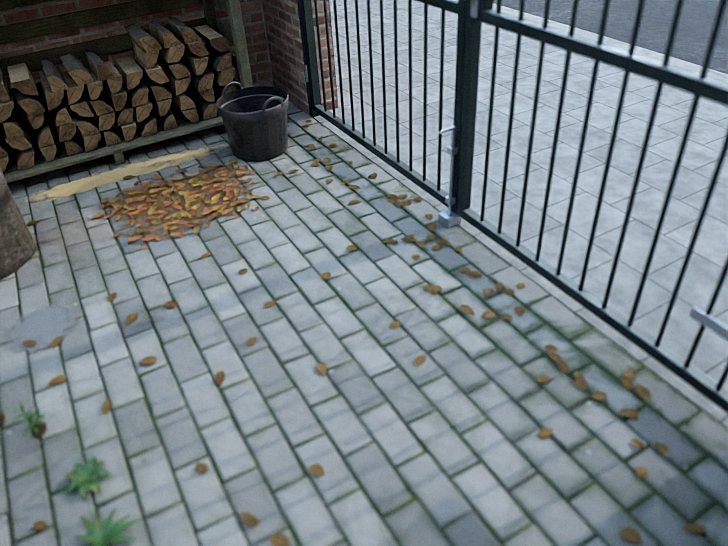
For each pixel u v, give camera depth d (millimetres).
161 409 1891
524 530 1511
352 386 1930
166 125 3411
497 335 2081
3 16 3129
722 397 1698
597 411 1797
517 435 1746
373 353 2046
